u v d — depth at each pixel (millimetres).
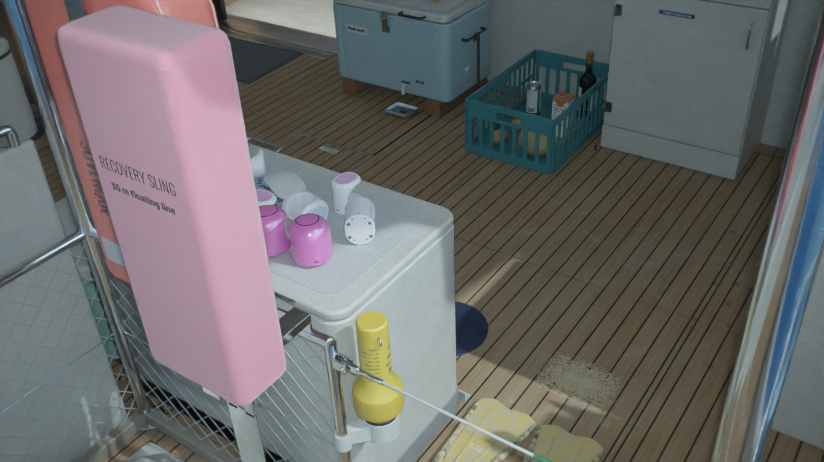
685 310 2493
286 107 3816
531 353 2365
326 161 3373
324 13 4882
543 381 2269
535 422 2146
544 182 3155
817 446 2035
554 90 3782
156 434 2175
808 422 2015
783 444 2051
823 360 1907
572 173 3202
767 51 2902
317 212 1810
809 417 2006
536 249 2790
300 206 1852
